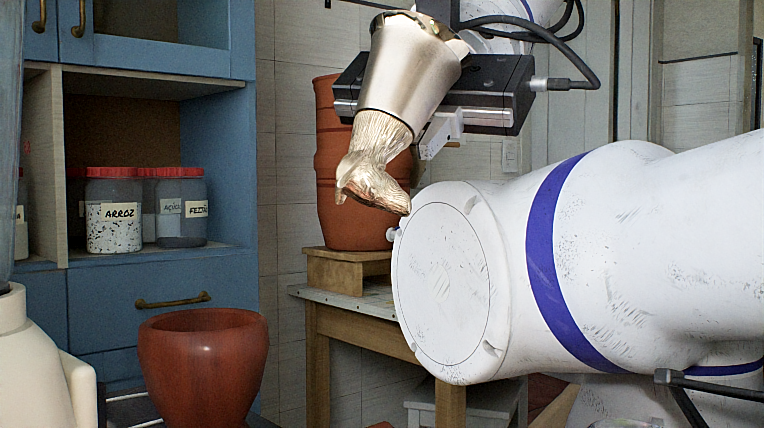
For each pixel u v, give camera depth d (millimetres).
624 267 400
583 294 409
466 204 491
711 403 587
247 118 1445
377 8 2110
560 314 428
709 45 3042
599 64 3281
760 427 600
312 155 1984
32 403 375
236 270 1418
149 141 1669
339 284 1796
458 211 498
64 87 1443
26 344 386
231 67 1387
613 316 408
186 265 1347
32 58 1153
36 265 1193
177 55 1314
